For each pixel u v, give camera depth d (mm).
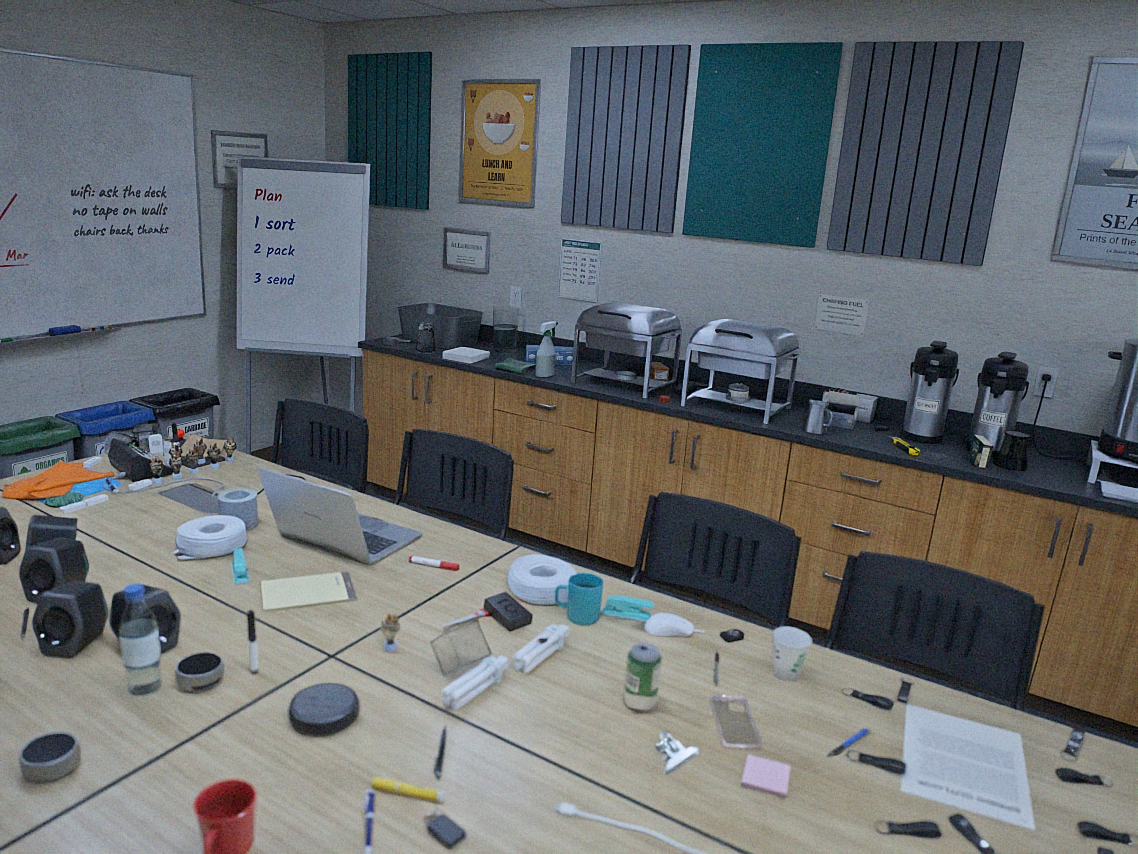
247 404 4283
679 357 3802
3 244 3322
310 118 4550
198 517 2284
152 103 3742
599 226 3872
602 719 1542
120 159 3671
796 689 1675
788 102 3281
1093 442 2883
